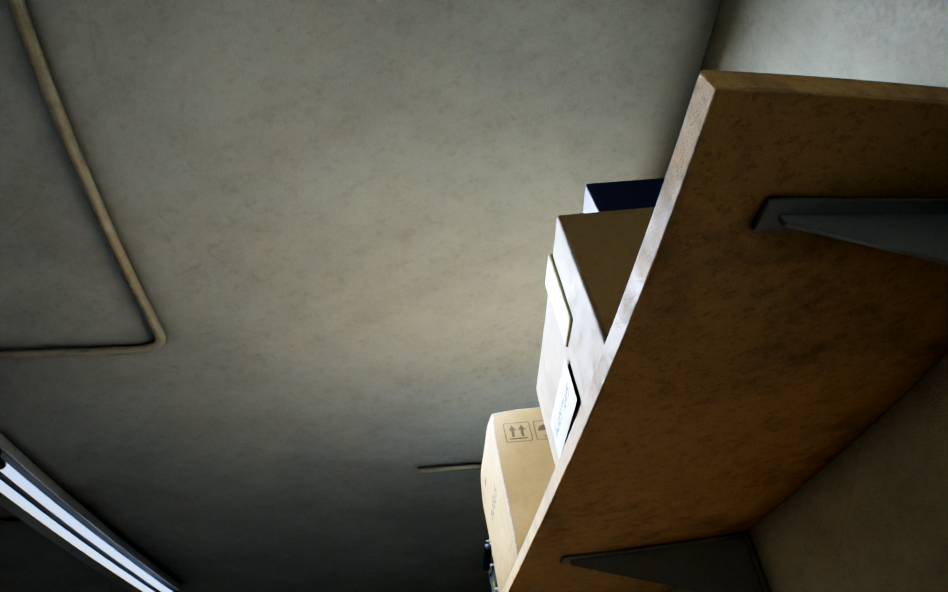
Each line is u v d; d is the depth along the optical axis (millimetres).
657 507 681
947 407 487
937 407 499
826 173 312
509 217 1062
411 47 801
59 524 1819
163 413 1429
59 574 2390
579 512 661
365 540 2233
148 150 875
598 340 492
